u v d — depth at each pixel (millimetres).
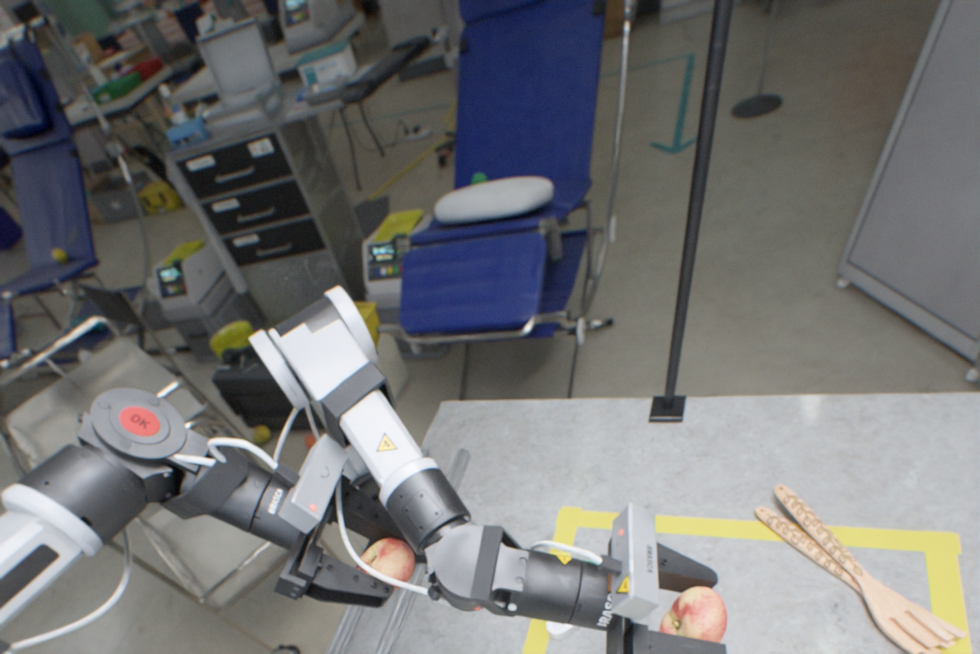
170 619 2017
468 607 387
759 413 775
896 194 1696
